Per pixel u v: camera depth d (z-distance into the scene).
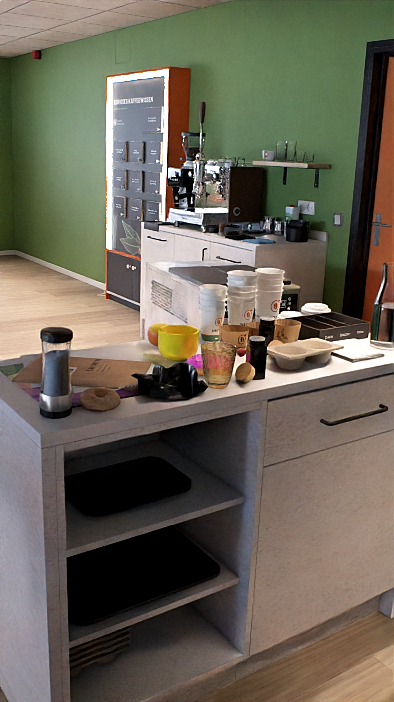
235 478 1.759
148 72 5.576
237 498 1.723
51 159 7.892
